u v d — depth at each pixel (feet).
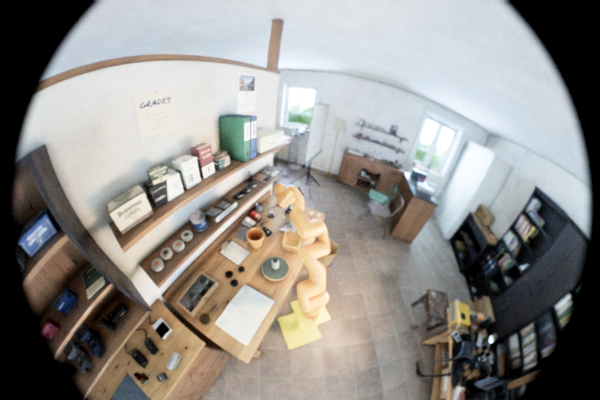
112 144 1.109
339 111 11.389
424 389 2.427
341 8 1.838
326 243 2.680
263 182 4.443
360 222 9.590
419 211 7.363
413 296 5.770
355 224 9.388
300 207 2.846
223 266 3.589
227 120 2.672
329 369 3.553
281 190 3.165
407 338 4.258
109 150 1.093
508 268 3.531
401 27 1.881
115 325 1.004
